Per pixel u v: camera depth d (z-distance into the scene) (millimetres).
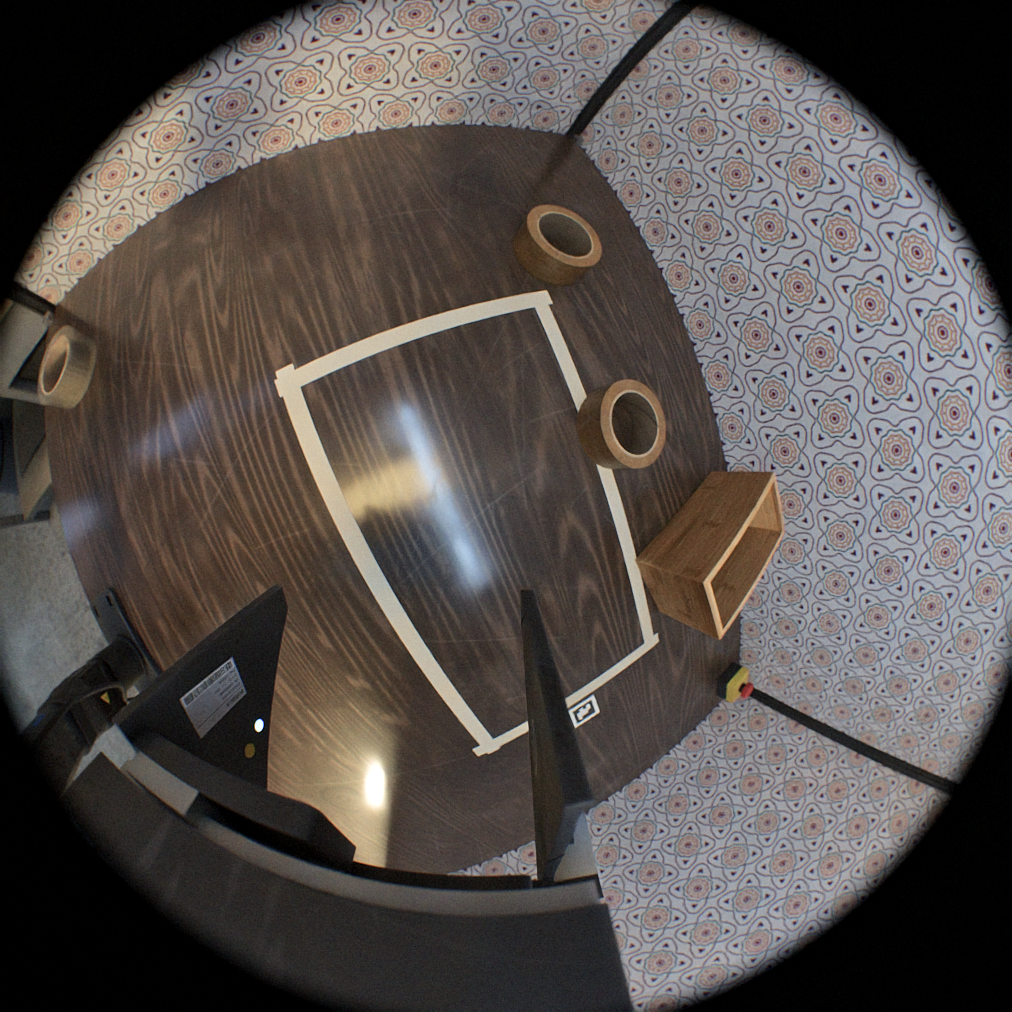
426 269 289
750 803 298
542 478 354
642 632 432
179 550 222
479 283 310
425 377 302
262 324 236
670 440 419
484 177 293
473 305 310
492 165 294
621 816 419
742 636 555
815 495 324
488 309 316
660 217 334
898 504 190
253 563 256
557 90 207
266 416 251
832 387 244
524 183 313
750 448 415
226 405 233
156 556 209
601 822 422
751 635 527
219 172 148
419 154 258
